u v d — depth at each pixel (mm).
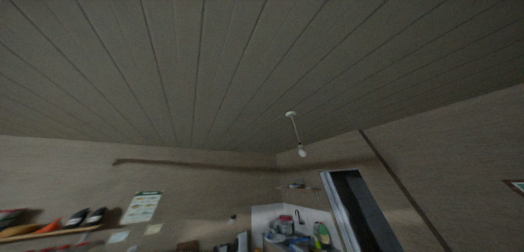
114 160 1763
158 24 489
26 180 1358
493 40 584
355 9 462
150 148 2040
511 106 882
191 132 1565
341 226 1474
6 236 1048
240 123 1358
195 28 505
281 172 2722
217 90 854
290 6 449
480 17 497
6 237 1046
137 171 1795
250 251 1783
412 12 475
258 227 1999
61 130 1399
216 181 2156
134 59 624
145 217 1558
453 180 993
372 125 1515
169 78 744
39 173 1423
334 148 1821
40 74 692
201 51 595
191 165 2144
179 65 663
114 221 1439
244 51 601
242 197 2176
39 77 711
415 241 1000
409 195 1148
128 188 1651
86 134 1530
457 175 984
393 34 547
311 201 1897
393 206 1157
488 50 631
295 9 457
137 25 490
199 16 469
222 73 720
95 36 522
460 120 1043
